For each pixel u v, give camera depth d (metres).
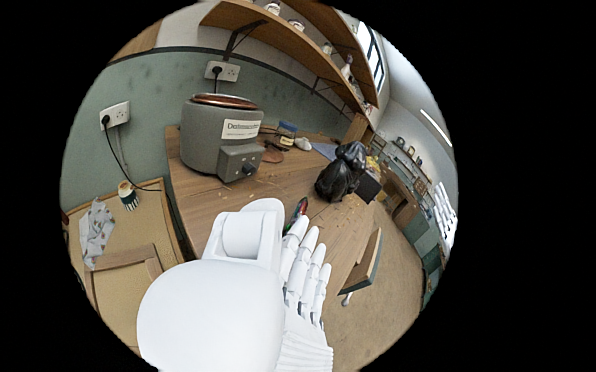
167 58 0.195
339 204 0.312
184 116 0.175
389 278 1.047
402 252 1.544
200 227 0.170
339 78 0.418
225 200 0.218
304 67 0.488
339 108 0.942
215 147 0.202
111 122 0.190
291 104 0.662
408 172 2.052
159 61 0.186
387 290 0.895
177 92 0.322
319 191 0.281
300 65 0.470
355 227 0.265
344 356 0.336
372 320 0.603
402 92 1.019
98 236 0.206
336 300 0.833
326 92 0.715
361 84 0.739
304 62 0.423
